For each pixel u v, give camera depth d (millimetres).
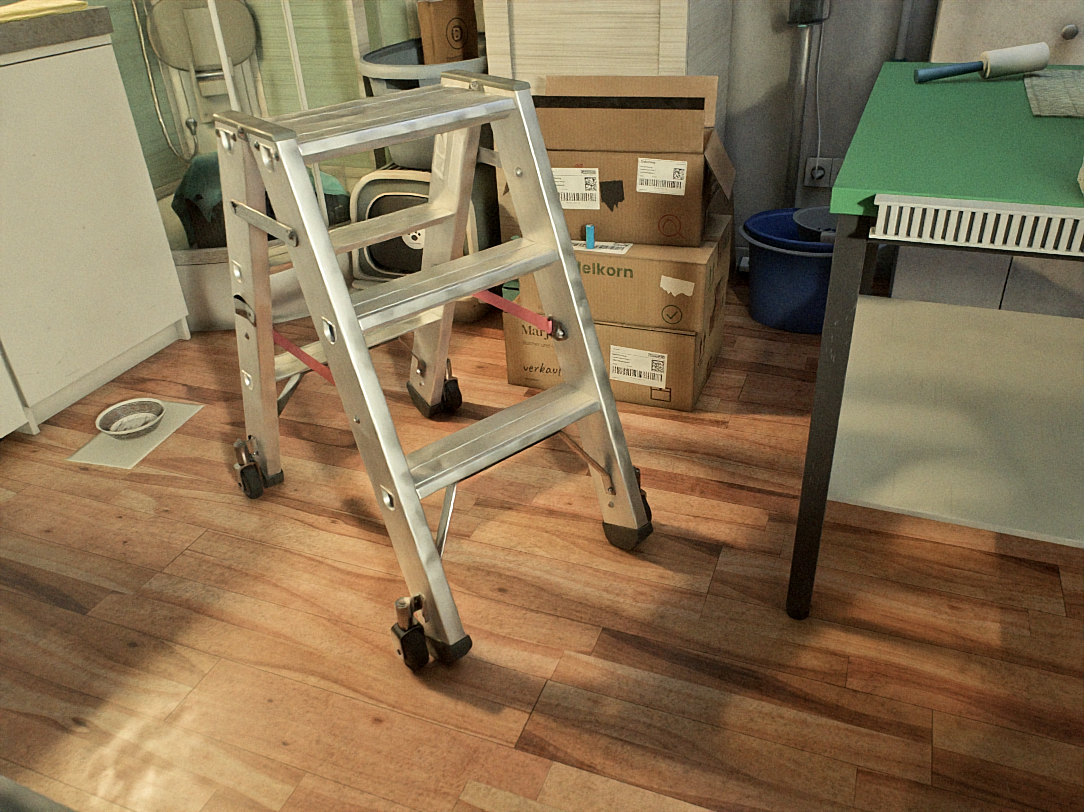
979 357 1620
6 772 1197
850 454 1367
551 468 1770
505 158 1382
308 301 1205
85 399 2112
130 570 1554
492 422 1383
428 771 1169
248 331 1468
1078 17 1740
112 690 1316
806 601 1352
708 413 1926
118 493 1763
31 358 1919
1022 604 1384
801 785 1125
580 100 1729
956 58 1853
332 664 1341
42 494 1772
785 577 1462
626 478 1463
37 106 1841
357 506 1688
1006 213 932
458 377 2123
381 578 1506
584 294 1395
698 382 1949
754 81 2397
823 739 1184
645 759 1169
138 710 1280
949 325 1739
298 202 1113
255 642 1388
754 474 1720
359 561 1547
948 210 957
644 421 1909
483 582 1485
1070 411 1446
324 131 1173
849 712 1220
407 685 1298
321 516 1666
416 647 1282
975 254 2035
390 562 1541
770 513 1612
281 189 1133
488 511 1656
